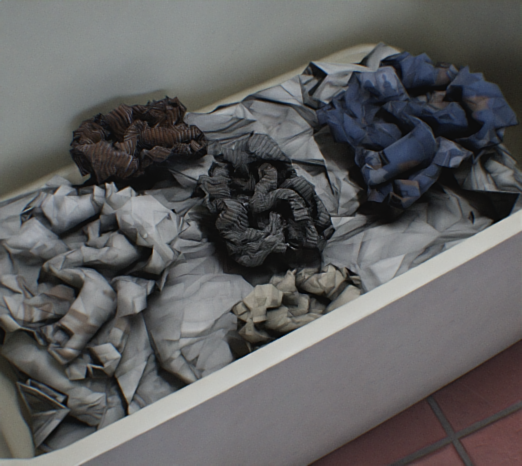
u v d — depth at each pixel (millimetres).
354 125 729
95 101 774
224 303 650
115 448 409
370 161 719
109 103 785
